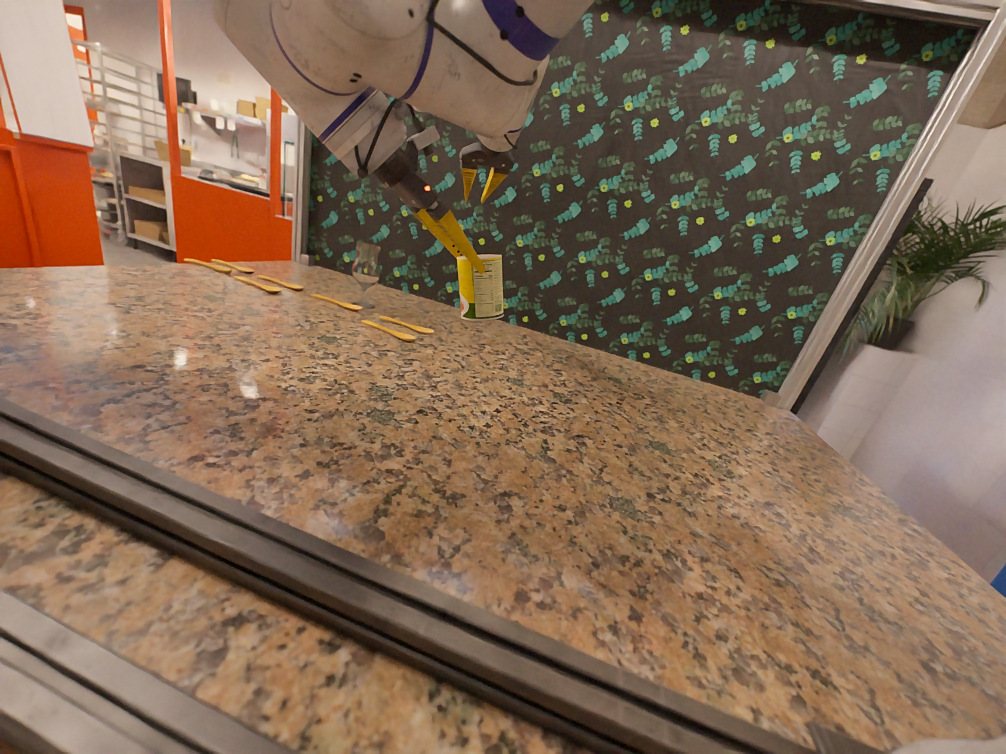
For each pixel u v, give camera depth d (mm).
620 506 531
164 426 461
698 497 601
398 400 660
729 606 411
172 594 291
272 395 580
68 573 287
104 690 203
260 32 374
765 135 1035
